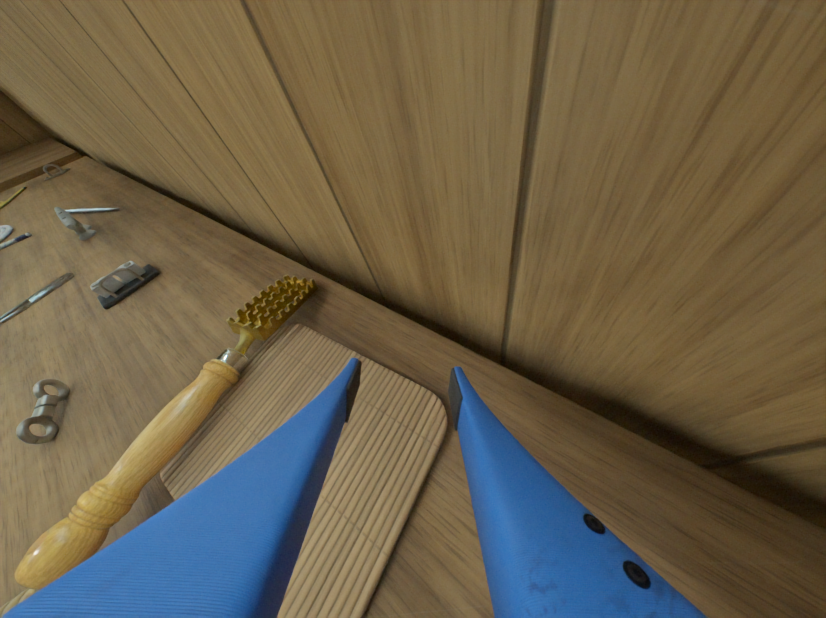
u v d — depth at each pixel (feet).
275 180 0.785
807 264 0.250
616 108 0.249
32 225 1.913
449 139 0.369
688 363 0.407
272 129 0.603
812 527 0.396
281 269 1.035
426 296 0.758
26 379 0.917
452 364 0.661
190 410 0.614
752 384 0.370
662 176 0.265
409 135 0.403
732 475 0.539
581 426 0.530
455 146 0.372
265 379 0.720
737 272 0.286
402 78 0.346
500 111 0.307
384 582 0.445
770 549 0.391
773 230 0.247
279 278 1.003
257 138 0.671
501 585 0.172
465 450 0.288
